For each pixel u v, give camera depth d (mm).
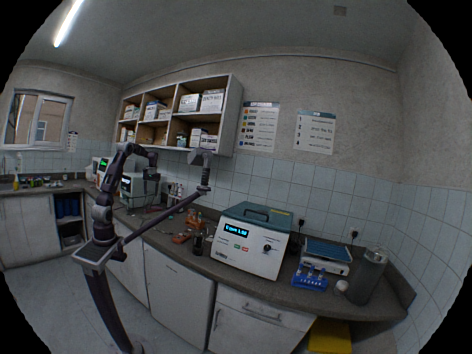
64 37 507
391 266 597
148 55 1294
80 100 1445
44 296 507
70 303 689
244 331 644
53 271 869
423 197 485
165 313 888
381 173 820
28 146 893
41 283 602
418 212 511
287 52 1027
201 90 1294
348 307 456
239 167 1243
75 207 1421
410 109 601
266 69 1111
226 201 1302
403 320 287
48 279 725
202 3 657
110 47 1010
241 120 1217
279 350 563
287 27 807
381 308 392
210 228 1171
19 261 465
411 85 525
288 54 1012
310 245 858
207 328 754
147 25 826
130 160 1617
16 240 503
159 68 1597
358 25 527
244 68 1186
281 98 1083
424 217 448
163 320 916
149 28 870
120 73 1623
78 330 495
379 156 821
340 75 883
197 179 1412
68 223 1566
